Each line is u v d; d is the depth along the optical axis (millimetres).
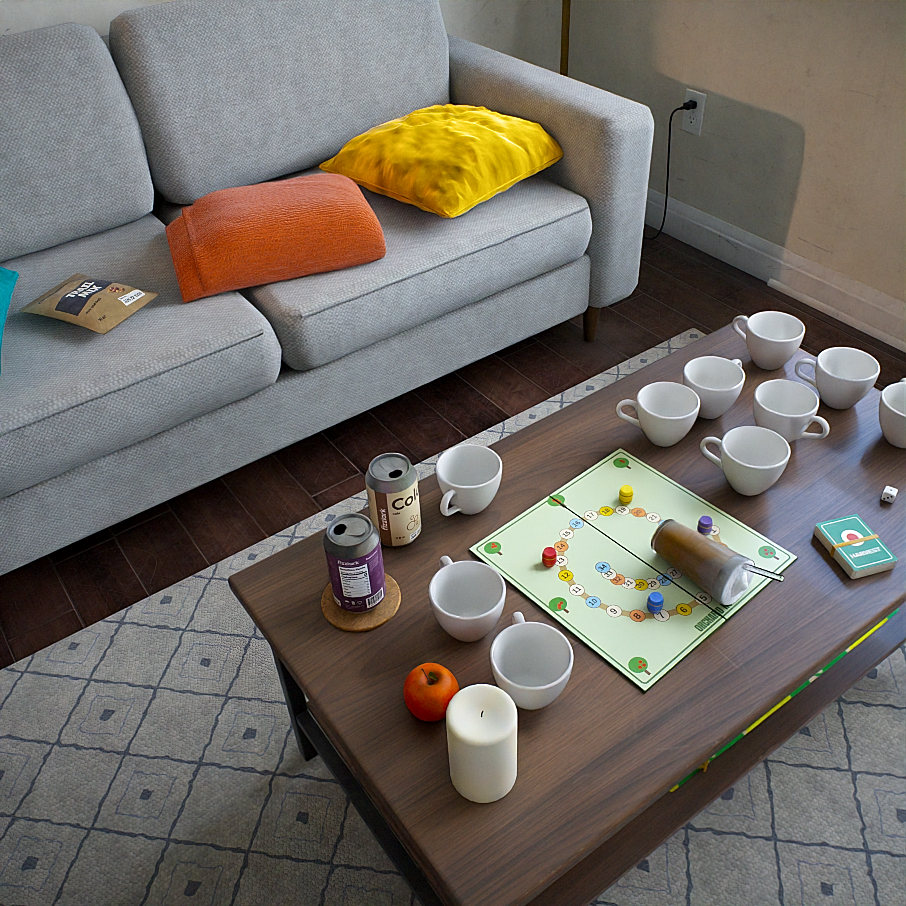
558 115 1996
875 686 1504
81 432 1514
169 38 1826
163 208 2051
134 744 1476
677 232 2730
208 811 1382
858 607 1093
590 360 2269
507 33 2660
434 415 2123
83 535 1655
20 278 1804
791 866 1282
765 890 1258
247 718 1506
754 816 1341
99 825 1371
